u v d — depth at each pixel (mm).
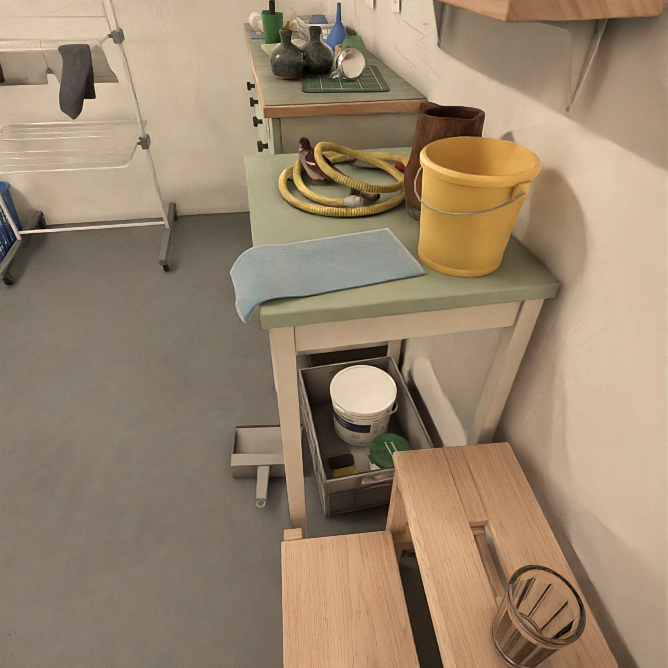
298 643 820
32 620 1056
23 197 2379
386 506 1263
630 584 646
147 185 2445
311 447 1388
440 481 803
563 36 616
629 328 591
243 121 2327
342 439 1412
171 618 1057
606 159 581
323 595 879
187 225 2489
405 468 822
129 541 1189
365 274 708
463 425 1147
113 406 1528
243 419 1488
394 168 993
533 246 769
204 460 1371
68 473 1339
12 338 1784
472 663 605
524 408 857
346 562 924
